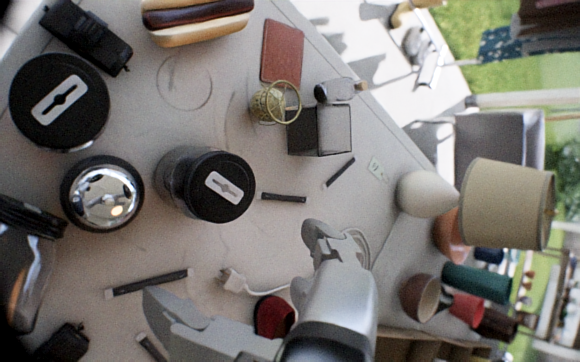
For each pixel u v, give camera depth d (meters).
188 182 0.280
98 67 0.311
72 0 0.285
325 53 0.539
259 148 0.460
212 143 0.409
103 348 0.326
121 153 0.335
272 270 0.492
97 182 0.286
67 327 0.287
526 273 4.320
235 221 0.441
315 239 0.236
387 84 1.920
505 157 1.750
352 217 0.621
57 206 0.293
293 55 0.480
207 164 0.289
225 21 0.366
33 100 0.193
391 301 0.749
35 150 0.276
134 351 0.351
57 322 0.292
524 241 0.499
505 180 0.522
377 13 1.809
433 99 2.351
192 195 0.281
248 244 0.458
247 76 0.438
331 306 0.135
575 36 1.401
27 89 0.189
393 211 0.723
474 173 0.562
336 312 0.132
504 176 0.529
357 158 0.610
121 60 0.302
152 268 0.365
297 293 0.249
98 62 0.291
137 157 0.347
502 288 0.794
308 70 0.515
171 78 0.367
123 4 0.321
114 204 0.296
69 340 0.277
